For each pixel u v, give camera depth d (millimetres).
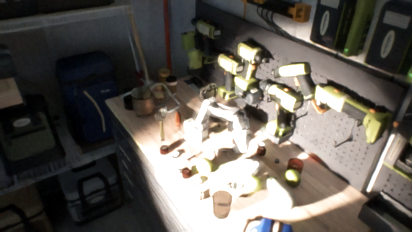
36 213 1805
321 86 1134
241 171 1228
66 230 2059
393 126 1070
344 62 1105
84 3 1425
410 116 971
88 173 2069
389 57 876
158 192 1437
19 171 1470
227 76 1625
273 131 1421
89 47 1909
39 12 1374
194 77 1917
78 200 1966
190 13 1921
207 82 1921
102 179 2021
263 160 1353
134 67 2155
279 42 1329
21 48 1697
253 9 1458
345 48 1042
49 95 1889
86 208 2031
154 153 1372
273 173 1289
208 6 1672
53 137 1570
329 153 1287
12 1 1261
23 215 1749
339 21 973
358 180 1207
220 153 1383
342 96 1078
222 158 1357
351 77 1098
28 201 1819
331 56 1146
